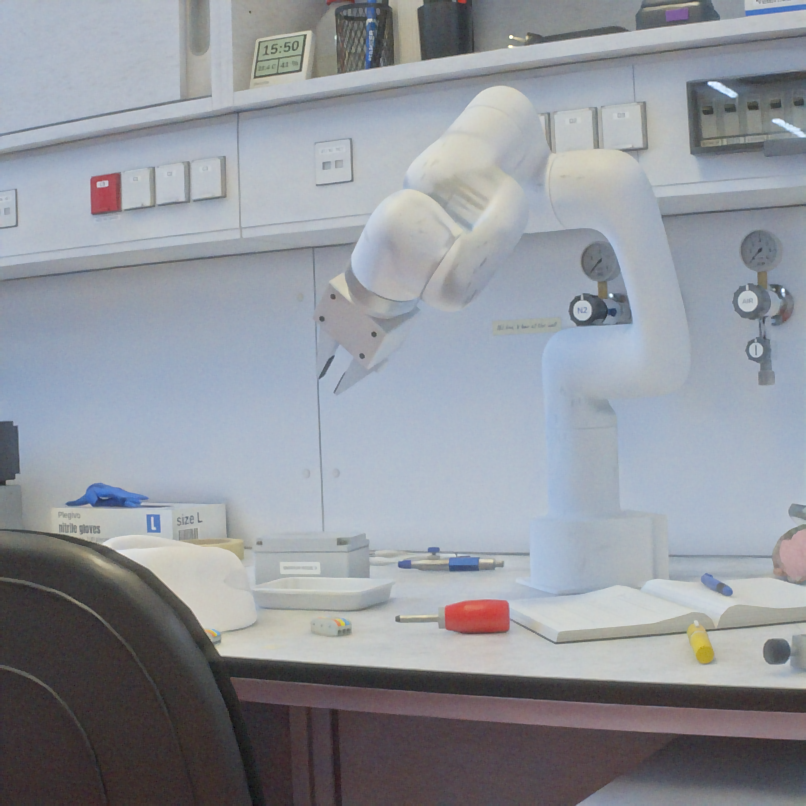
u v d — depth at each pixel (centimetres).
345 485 215.2
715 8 195.1
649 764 129.7
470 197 143.6
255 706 222.5
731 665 115.4
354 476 214.4
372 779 208.9
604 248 188.7
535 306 199.7
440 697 125.3
